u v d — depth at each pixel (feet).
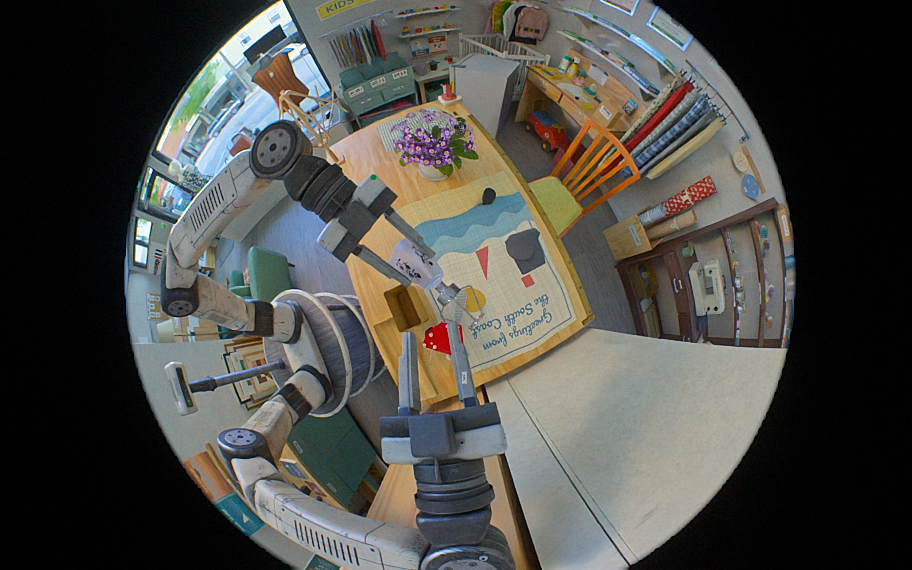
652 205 3.554
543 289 1.998
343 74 3.464
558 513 0.295
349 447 3.271
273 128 0.315
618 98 2.454
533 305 1.977
